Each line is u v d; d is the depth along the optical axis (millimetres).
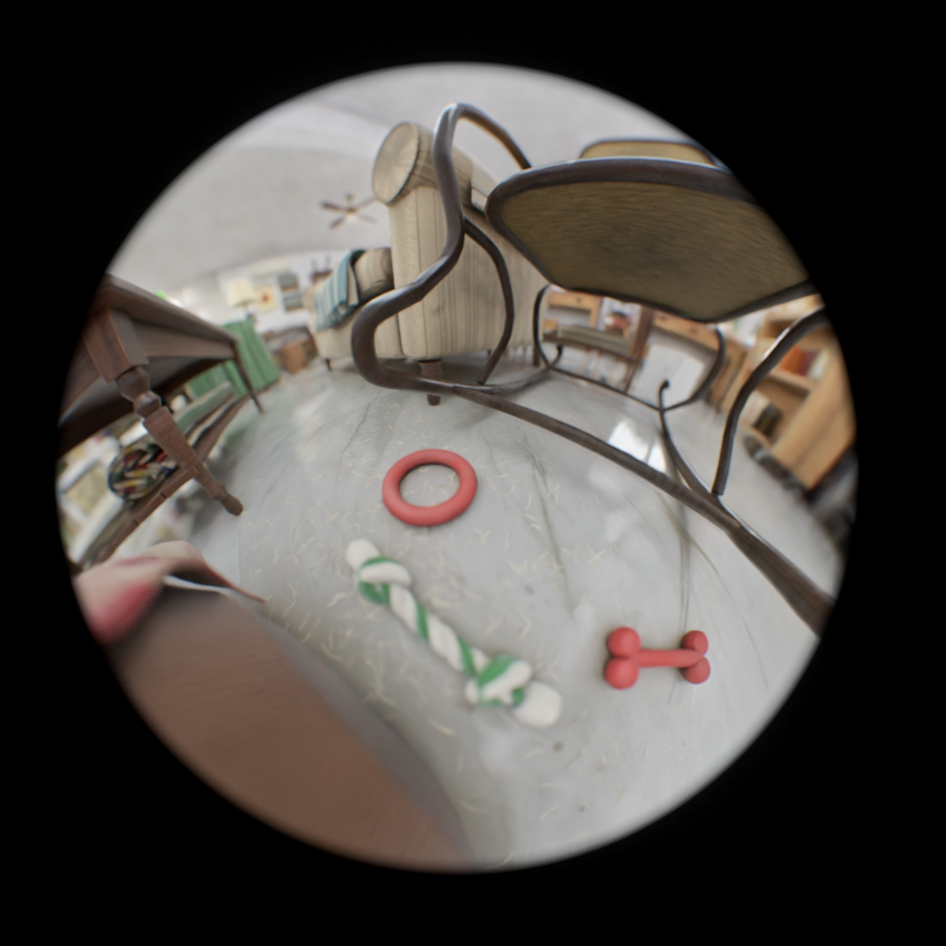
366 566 138
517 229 161
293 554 178
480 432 370
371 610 144
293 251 1465
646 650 73
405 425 402
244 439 448
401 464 270
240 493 252
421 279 172
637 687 60
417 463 286
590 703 66
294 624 118
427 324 315
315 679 50
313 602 140
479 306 368
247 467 319
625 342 569
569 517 218
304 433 417
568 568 169
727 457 120
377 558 147
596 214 78
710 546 133
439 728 67
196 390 622
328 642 113
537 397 520
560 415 433
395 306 170
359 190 730
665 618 98
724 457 124
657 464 287
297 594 143
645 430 399
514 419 411
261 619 64
